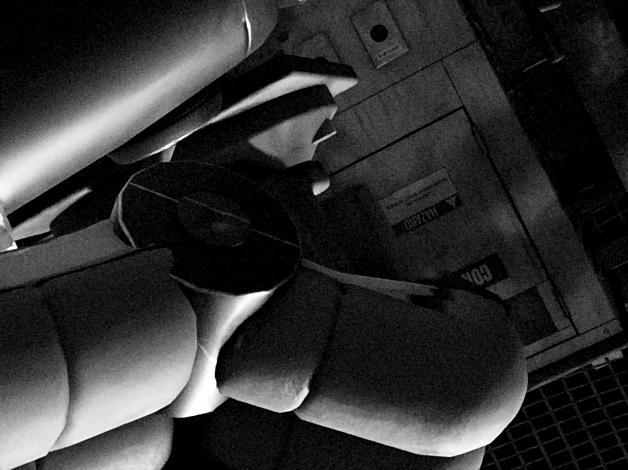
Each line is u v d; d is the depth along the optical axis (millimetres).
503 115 2209
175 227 83
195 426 101
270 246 85
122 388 77
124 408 79
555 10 2560
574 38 2560
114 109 158
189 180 87
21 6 147
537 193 2216
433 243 2273
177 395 88
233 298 81
